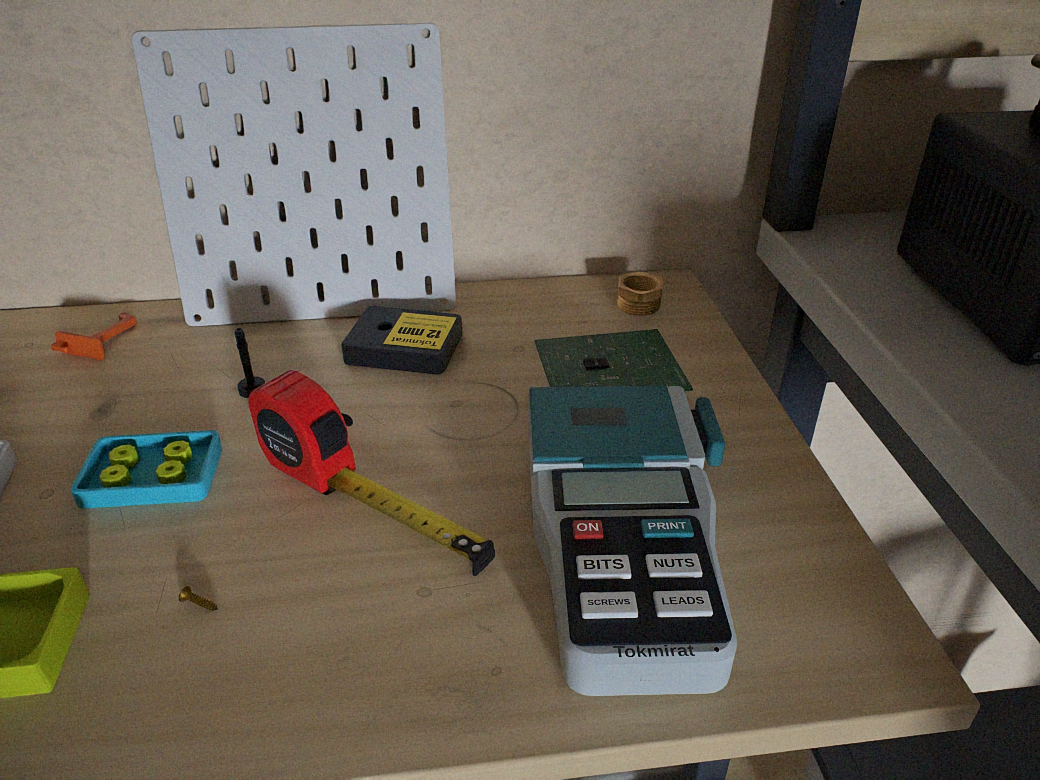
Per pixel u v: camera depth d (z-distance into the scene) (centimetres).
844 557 41.7
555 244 66.1
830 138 58.6
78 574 38.6
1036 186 43.5
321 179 57.9
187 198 57.3
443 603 39.3
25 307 63.4
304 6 54.0
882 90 62.2
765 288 71.0
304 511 44.6
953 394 44.8
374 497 44.6
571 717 34.3
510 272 67.0
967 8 55.6
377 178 58.4
